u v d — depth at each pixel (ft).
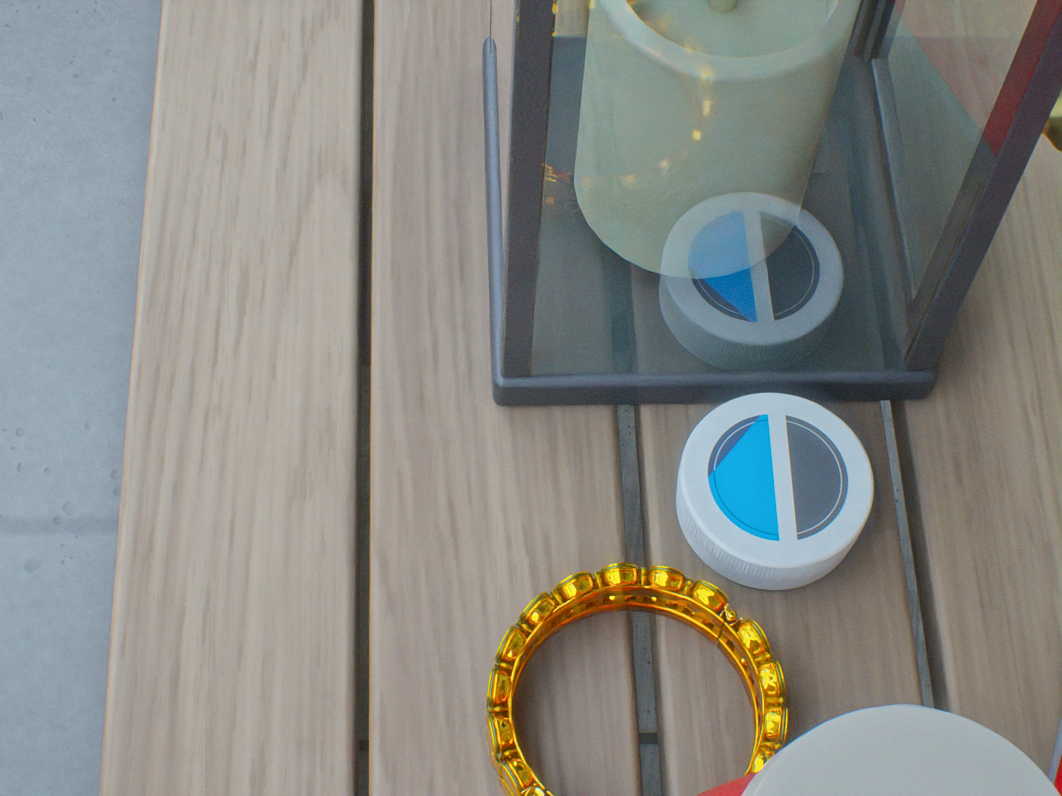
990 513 1.566
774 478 1.508
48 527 1.617
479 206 1.699
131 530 1.529
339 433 1.579
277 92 1.756
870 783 0.837
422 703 1.464
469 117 1.748
